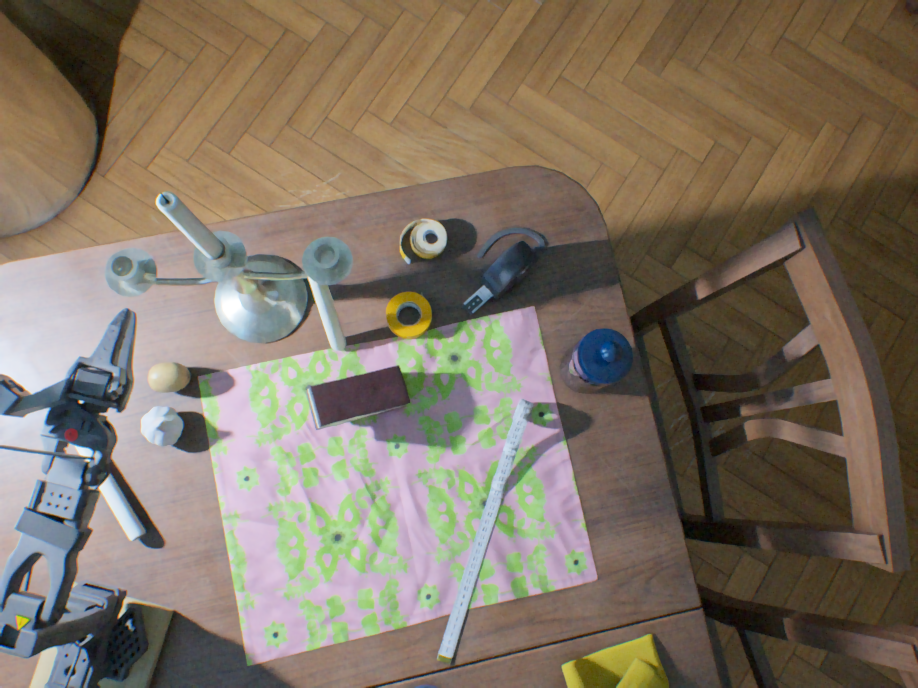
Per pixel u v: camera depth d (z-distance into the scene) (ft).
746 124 6.270
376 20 6.222
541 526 3.287
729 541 3.705
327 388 3.095
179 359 3.306
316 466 3.271
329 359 3.339
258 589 3.187
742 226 6.142
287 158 6.022
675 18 6.371
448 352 3.372
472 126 6.137
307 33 6.173
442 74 6.187
